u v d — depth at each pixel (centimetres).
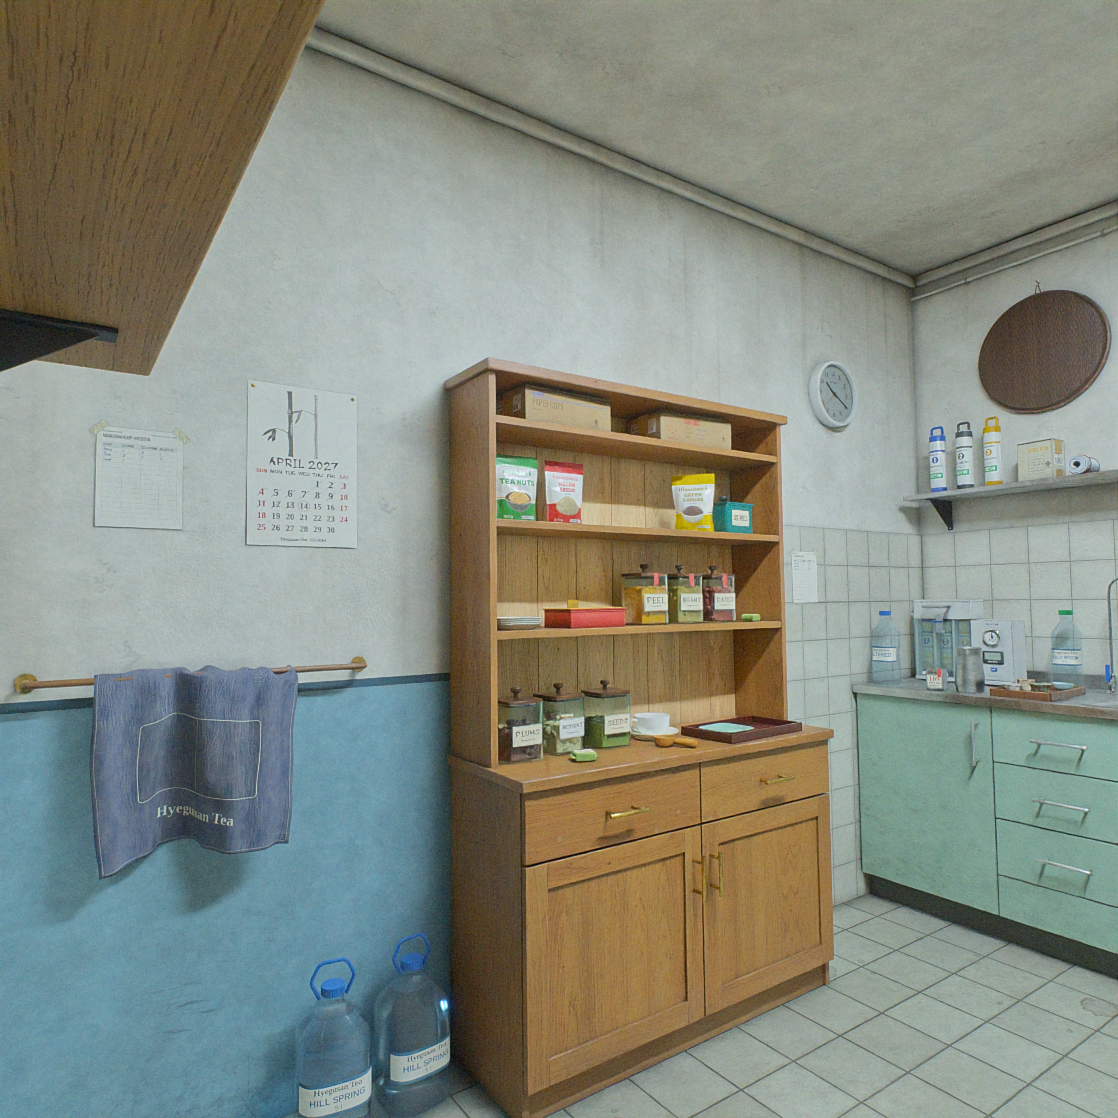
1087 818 241.7
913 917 286.6
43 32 24.0
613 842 189.8
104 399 165.3
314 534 189.5
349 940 189.8
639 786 195.4
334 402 194.2
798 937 228.7
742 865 216.6
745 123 235.5
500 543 218.4
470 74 212.2
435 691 206.3
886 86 219.1
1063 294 295.8
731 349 280.4
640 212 257.8
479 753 193.9
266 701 171.5
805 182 269.3
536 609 224.3
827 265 316.4
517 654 219.9
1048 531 301.7
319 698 188.5
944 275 337.2
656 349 259.0
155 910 166.1
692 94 221.7
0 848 151.3
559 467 218.4
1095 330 286.5
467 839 198.3
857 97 223.8
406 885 199.0
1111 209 284.0
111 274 41.6
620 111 229.0
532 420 201.1
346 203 198.7
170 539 171.3
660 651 251.3
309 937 184.4
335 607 191.9
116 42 24.5
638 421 240.0
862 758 308.0
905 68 211.7
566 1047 179.9
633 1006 191.9
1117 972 239.2
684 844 203.3
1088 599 289.7
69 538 160.4
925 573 343.3
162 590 169.9
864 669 316.2
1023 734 257.9
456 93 215.7
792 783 229.3
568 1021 180.6
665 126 236.5
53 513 159.0
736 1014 215.4
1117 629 281.7
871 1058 199.3
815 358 308.7
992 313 322.0
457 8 188.6
